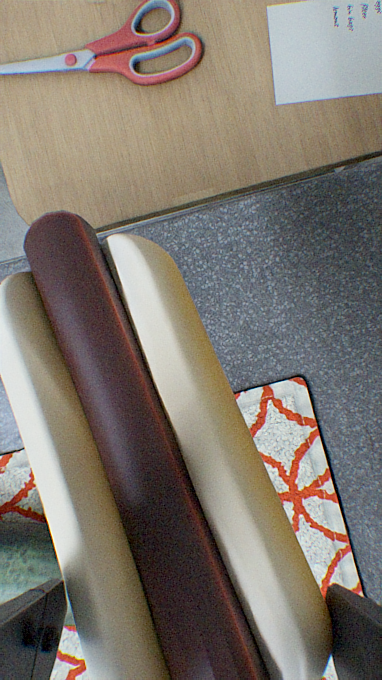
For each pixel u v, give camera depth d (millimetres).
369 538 322
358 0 461
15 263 328
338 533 318
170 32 464
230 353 322
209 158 476
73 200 485
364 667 104
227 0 469
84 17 477
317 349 319
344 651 116
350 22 462
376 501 320
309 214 316
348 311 317
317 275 317
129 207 482
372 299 315
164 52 467
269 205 317
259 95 471
